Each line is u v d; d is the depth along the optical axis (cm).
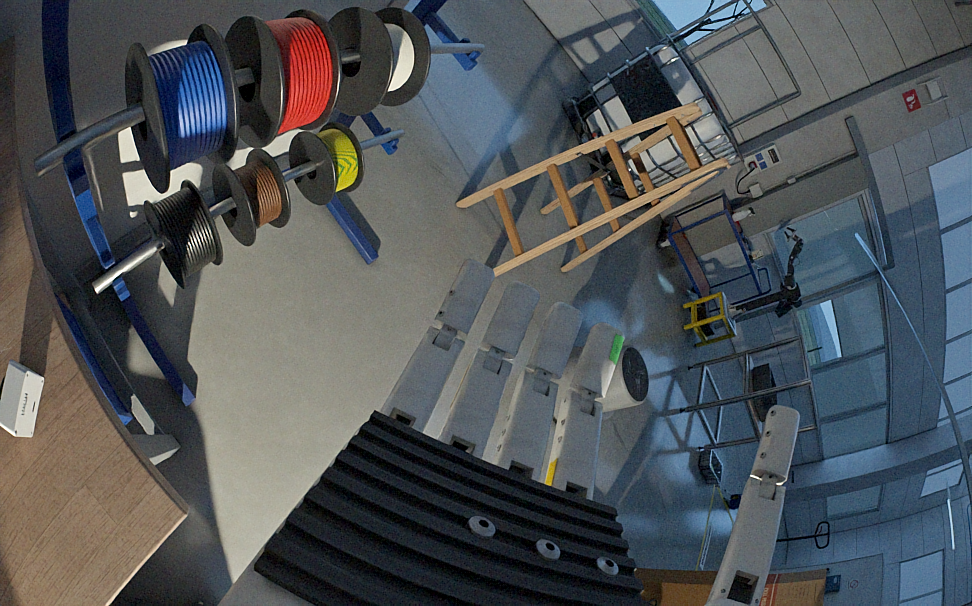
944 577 218.1
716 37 299.2
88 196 37.5
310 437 104.0
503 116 236.4
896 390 364.6
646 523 214.3
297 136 77.8
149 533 16.5
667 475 249.7
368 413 120.2
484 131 215.3
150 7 27.2
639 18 328.3
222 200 67.2
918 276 284.0
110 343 66.7
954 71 113.2
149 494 17.8
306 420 104.9
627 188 142.5
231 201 63.8
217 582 66.9
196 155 33.3
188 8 34.4
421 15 72.8
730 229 357.2
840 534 546.5
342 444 110.4
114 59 29.1
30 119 19.0
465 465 9.0
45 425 12.3
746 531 8.7
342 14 46.4
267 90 36.5
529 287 15.0
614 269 275.8
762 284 429.8
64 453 13.1
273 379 101.4
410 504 6.8
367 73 51.6
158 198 74.3
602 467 197.9
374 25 45.7
